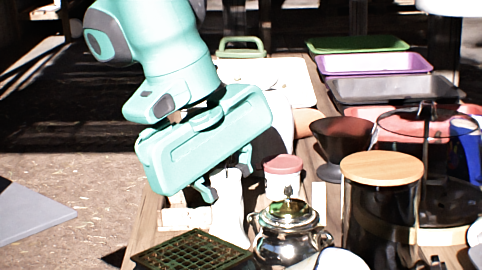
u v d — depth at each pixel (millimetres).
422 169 873
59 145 4075
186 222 1061
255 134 975
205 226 1064
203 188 941
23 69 5923
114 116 4568
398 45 2069
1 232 1196
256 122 974
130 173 3625
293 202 885
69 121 4503
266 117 983
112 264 2732
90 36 922
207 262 802
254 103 967
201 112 942
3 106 4890
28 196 1337
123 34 881
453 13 899
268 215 881
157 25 842
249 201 1160
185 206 1130
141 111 858
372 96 1692
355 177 862
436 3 909
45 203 1303
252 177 1256
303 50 6236
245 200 1164
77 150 3983
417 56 1878
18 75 5727
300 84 1802
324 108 1634
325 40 2158
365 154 929
